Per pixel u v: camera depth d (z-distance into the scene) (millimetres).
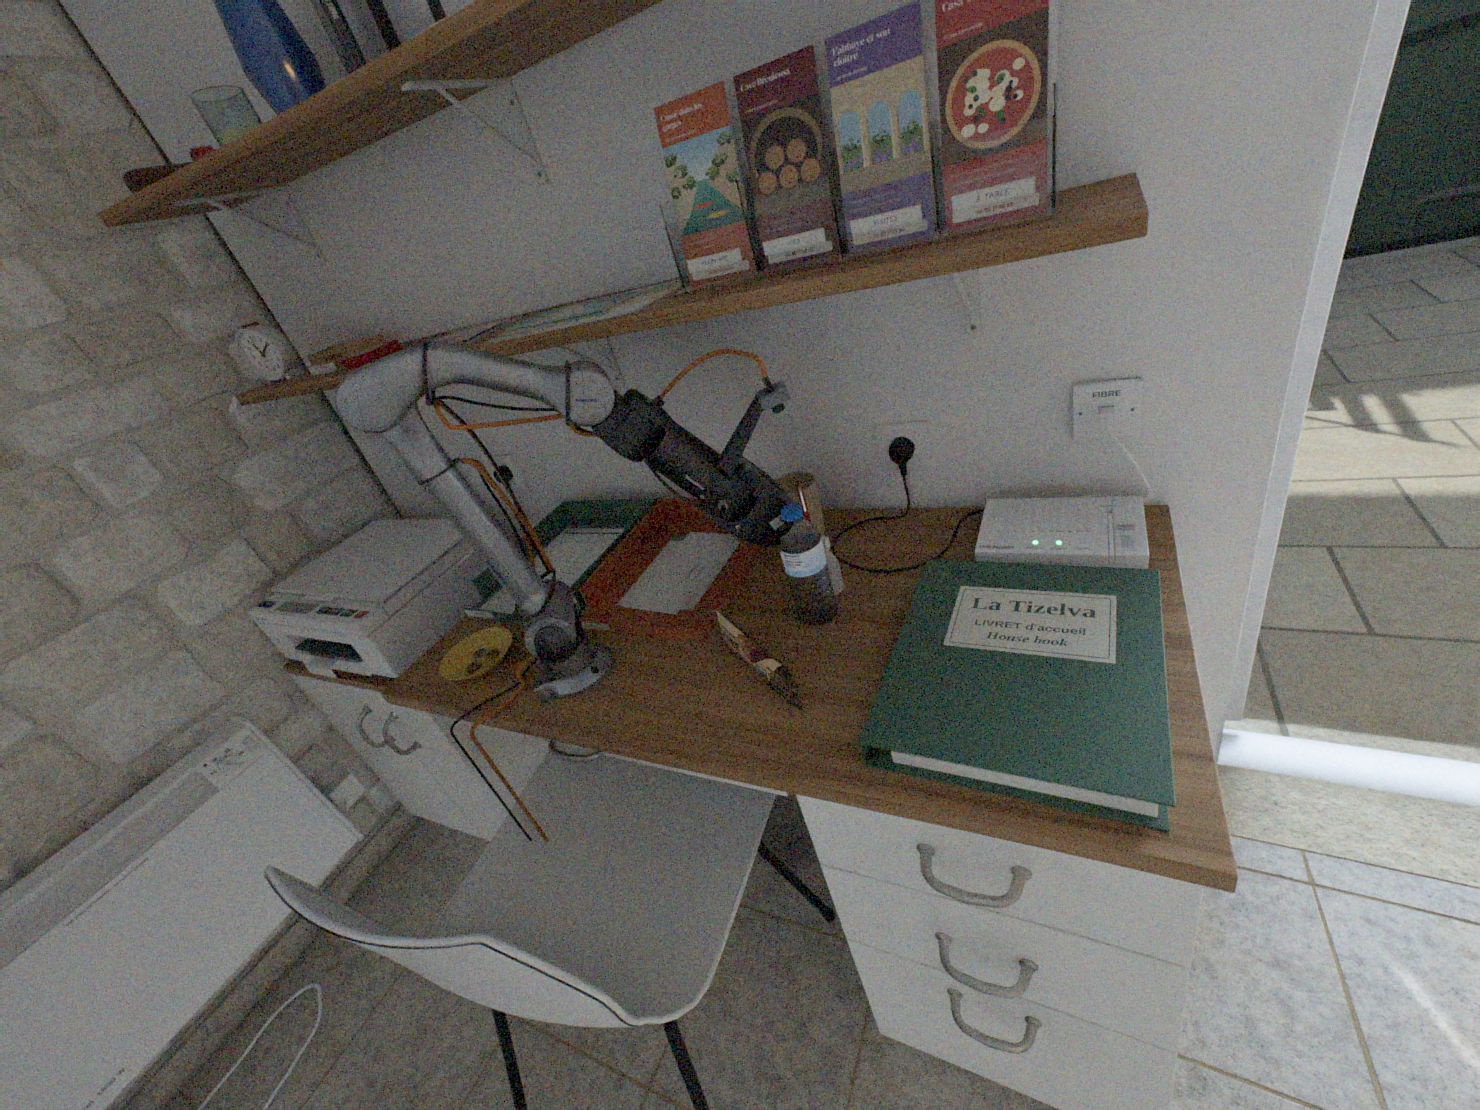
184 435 1327
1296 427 1014
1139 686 607
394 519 1726
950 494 1028
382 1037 1314
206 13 1077
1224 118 657
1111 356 819
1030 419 907
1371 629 1493
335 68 1035
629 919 904
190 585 1343
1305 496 1926
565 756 881
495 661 966
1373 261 3246
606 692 870
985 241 616
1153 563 794
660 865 961
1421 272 2992
